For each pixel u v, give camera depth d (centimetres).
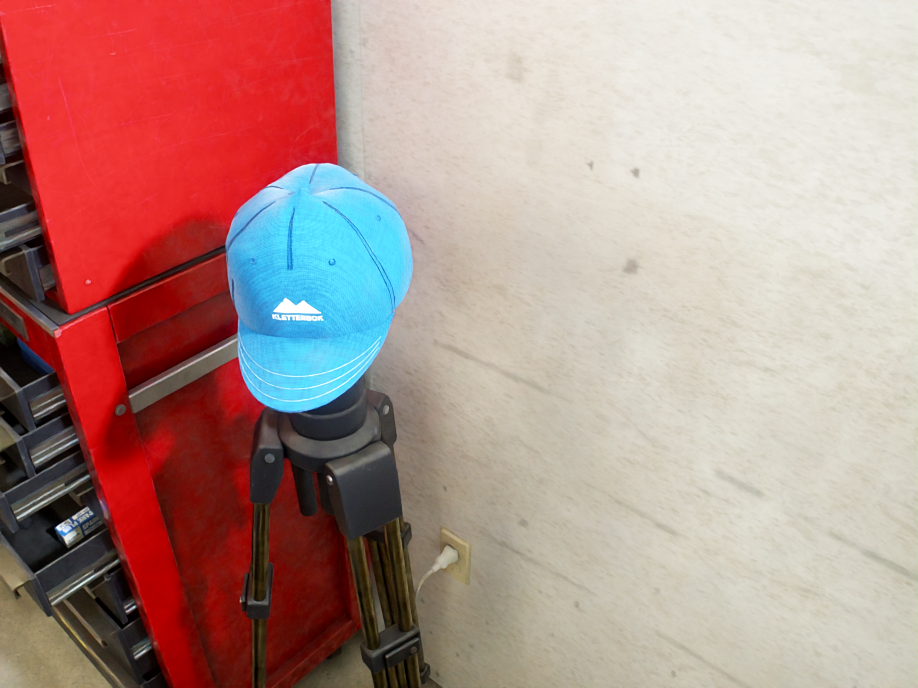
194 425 108.5
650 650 116.7
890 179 66.8
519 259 100.7
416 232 110.9
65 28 72.0
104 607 132.4
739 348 85.1
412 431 132.1
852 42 63.9
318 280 69.5
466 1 88.4
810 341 79.1
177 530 113.3
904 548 81.2
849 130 67.4
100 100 78.2
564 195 91.8
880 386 75.8
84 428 91.3
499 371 112.1
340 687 166.2
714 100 74.8
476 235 103.7
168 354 100.2
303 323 72.4
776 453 87.6
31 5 68.4
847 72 65.3
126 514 101.4
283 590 140.2
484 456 122.5
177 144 87.9
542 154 91.3
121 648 115.7
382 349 127.8
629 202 86.5
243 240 70.4
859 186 69.0
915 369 72.6
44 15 69.8
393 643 96.7
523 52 86.7
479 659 151.2
